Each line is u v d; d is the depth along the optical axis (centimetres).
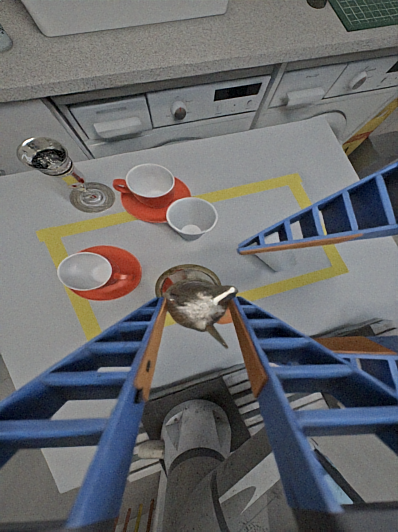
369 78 57.8
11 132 42.6
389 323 38.9
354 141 100.7
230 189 42.9
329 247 43.7
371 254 44.6
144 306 8.2
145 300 38.6
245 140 44.6
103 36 36.8
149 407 32.3
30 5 31.3
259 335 7.5
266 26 40.7
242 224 42.3
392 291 44.1
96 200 38.9
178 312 7.7
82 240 38.7
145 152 41.9
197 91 47.0
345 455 76.5
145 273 39.2
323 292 42.5
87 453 34.8
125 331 7.0
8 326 35.7
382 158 104.0
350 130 84.1
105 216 39.6
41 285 37.0
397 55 52.9
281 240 8.9
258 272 41.5
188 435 26.8
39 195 38.8
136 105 46.2
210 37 39.1
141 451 27.1
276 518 14.9
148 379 5.6
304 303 41.8
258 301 40.8
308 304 41.8
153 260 39.6
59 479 33.9
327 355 5.5
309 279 42.5
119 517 105.4
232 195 42.8
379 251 44.9
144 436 32.3
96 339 6.0
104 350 5.8
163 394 35.6
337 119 69.7
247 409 34.4
